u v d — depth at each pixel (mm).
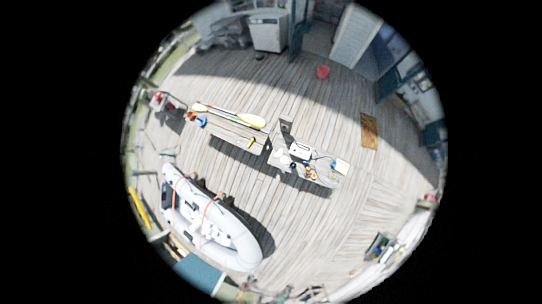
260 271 1602
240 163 1971
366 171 1953
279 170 1956
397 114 2151
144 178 1843
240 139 1354
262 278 1551
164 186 1194
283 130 1348
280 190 1910
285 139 1395
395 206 1831
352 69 2313
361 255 1616
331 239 1751
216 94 2176
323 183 1324
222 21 1238
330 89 2183
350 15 760
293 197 1892
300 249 1727
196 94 2205
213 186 1905
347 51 1809
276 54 2346
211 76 2271
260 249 1142
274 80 2203
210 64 2360
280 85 2184
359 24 878
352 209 1841
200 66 2376
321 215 1840
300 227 1808
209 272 1239
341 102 2140
